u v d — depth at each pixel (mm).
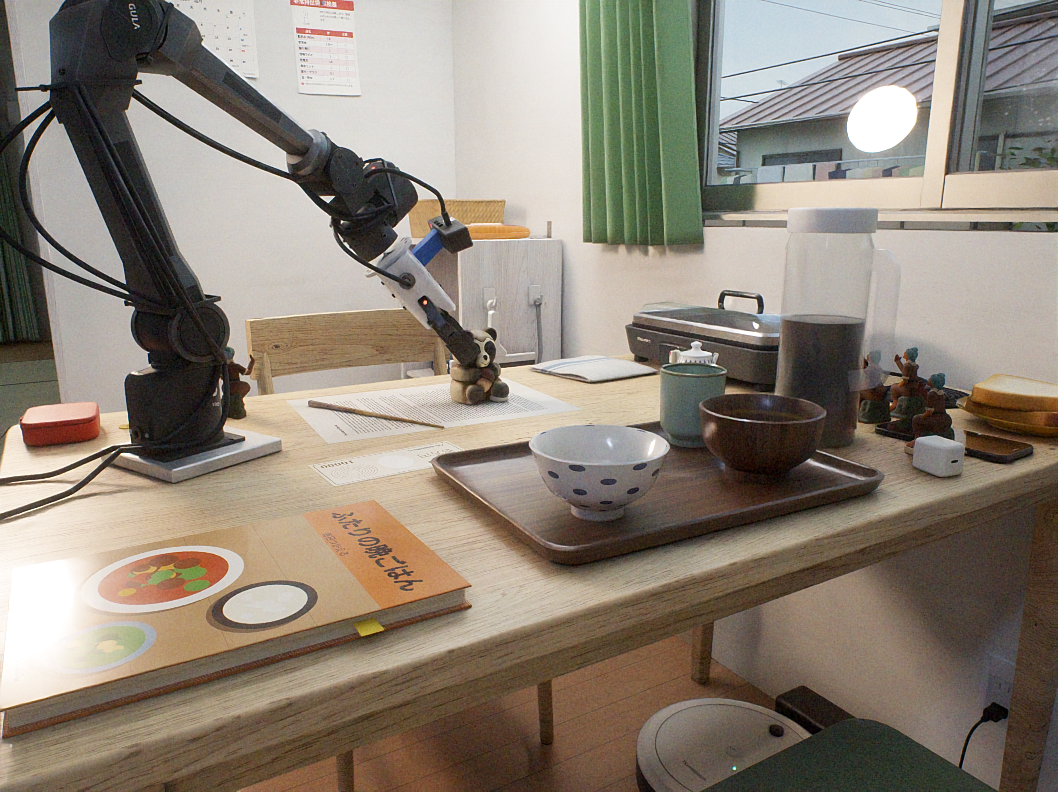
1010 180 1110
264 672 435
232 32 2088
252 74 2128
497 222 2129
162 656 421
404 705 512
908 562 1266
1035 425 868
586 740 1440
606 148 1664
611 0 1597
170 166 2076
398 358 1590
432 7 2354
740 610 671
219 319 785
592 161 1714
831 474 751
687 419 821
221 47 2082
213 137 2116
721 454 720
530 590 530
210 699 410
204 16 2047
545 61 1986
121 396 2124
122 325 2091
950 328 1159
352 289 2398
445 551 592
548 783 1331
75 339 2041
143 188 722
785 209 1502
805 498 659
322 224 2313
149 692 413
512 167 2189
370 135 2334
